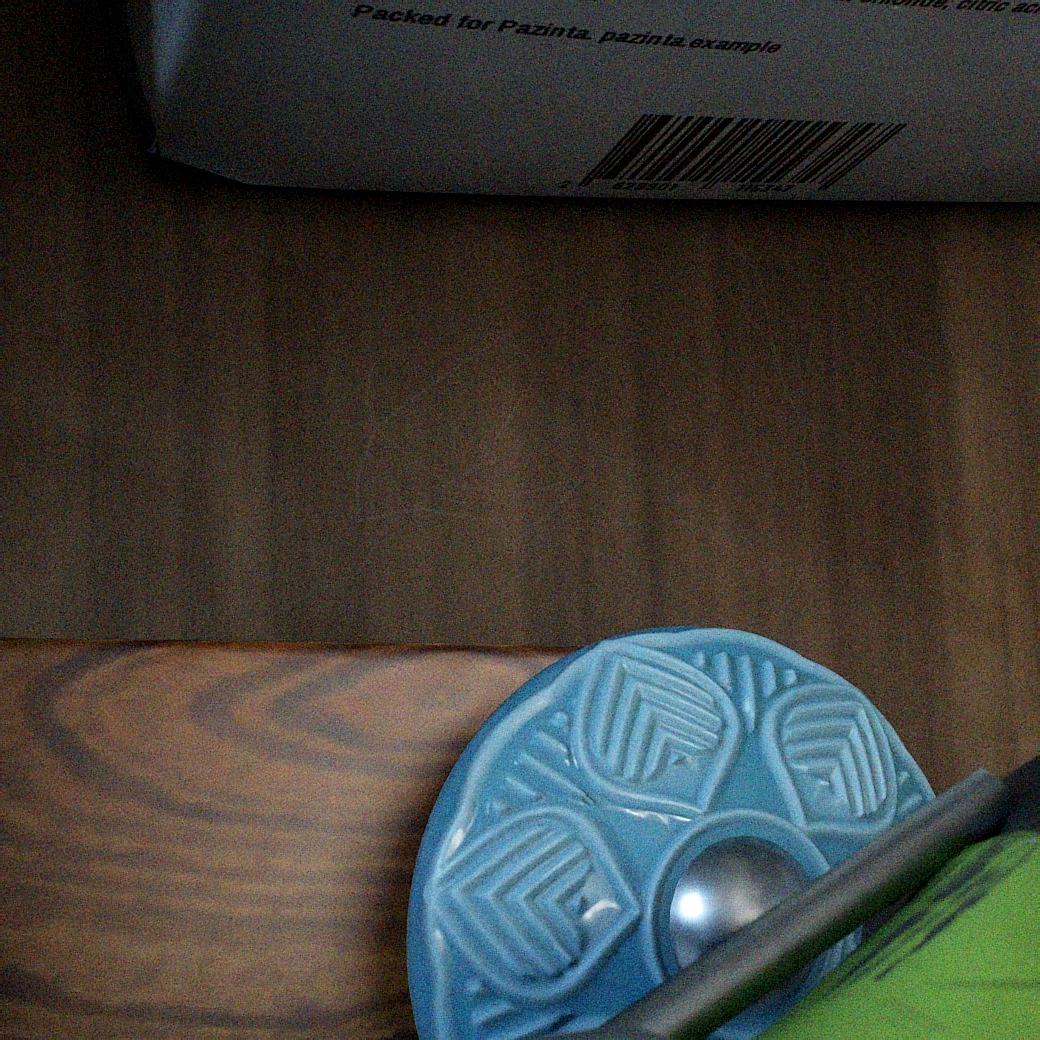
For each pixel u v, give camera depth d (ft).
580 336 0.649
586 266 0.655
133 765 0.504
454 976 0.431
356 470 0.604
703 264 0.677
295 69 0.527
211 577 0.578
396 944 0.514
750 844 0.450
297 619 0.587
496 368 0.633
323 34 0.509
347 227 0.618
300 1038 0.503
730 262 0.682
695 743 0.455
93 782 0.501
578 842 0.440
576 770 0.447
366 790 0.520
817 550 0.676
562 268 0.651
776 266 0.691
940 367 0.716
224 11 0.491
